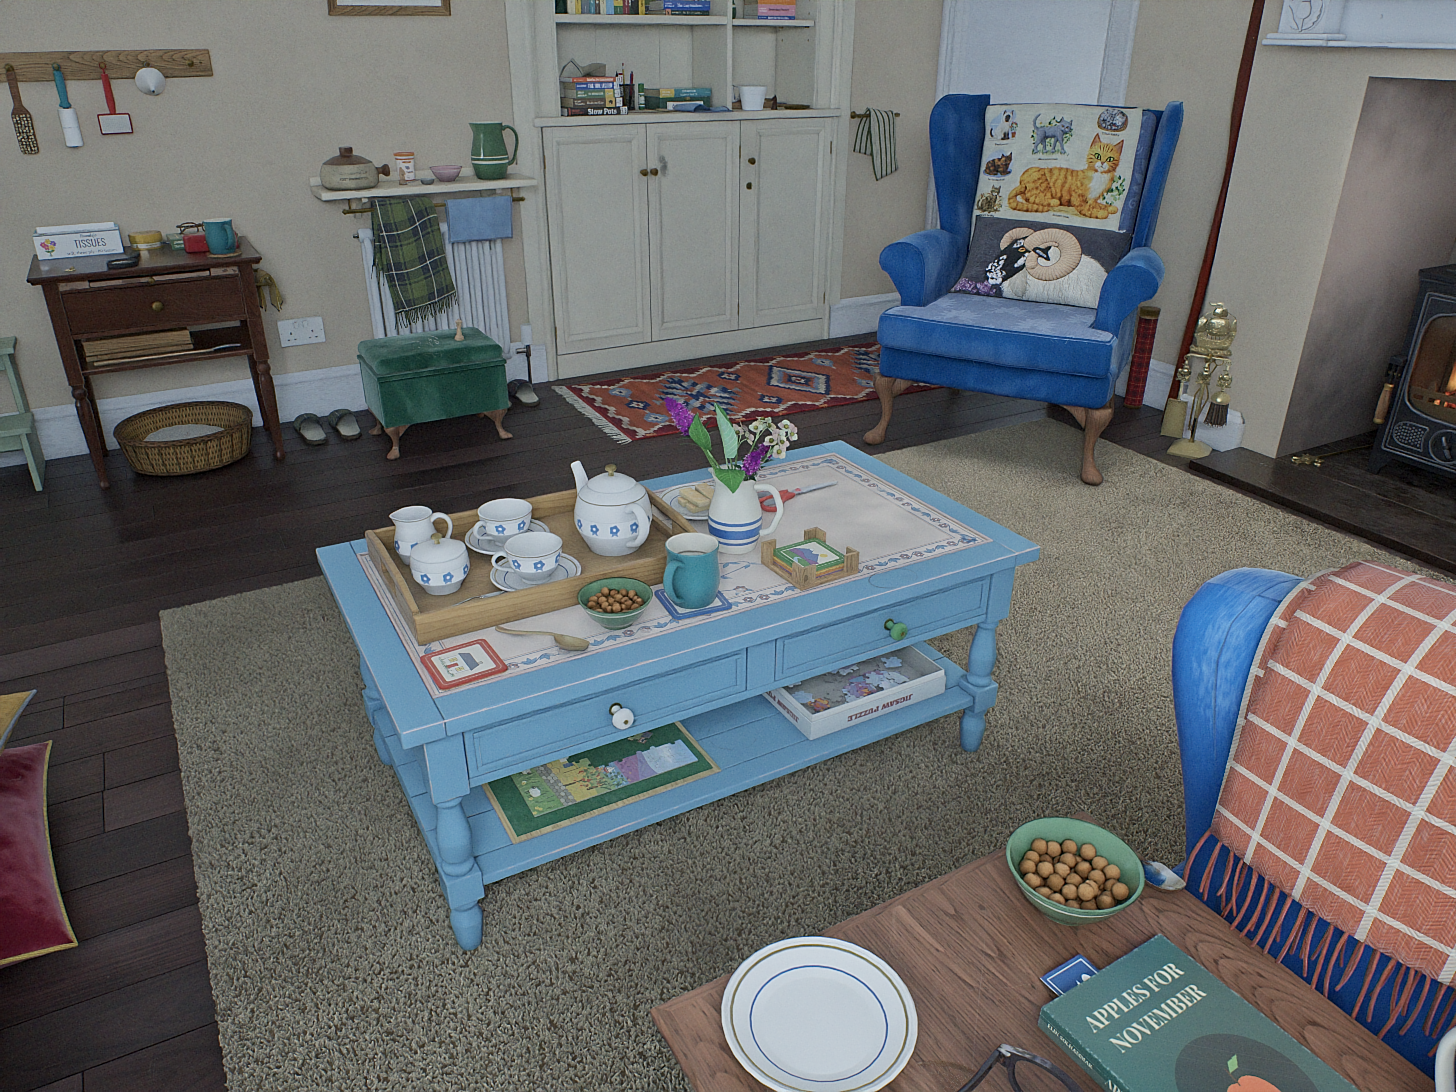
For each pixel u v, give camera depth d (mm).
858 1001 770
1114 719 2059
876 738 1797
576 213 3922
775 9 4075
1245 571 854
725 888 1646
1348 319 3225
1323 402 3339
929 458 3337
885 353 3310
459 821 1423
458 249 3656
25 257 3125
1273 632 774
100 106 3070
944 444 3444
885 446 3480
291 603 2466
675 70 4216
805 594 1613
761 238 4362
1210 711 847
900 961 812
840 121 4335
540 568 1585
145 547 2771
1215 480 3224
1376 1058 729
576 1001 1453
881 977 780
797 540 1795
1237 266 3288
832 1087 698
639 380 4121
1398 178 3068
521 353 3970
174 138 3199
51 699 2126
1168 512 2973
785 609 1570
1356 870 741
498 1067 1356
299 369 3662
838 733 1792
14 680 2188
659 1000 1449
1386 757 708
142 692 2152
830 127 4306
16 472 3254
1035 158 3479
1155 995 757
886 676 1931
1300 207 3064
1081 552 2738
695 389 4026
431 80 3503
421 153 3580
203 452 3200
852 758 1950
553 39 3642
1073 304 3347
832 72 4226
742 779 1679
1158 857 1707
